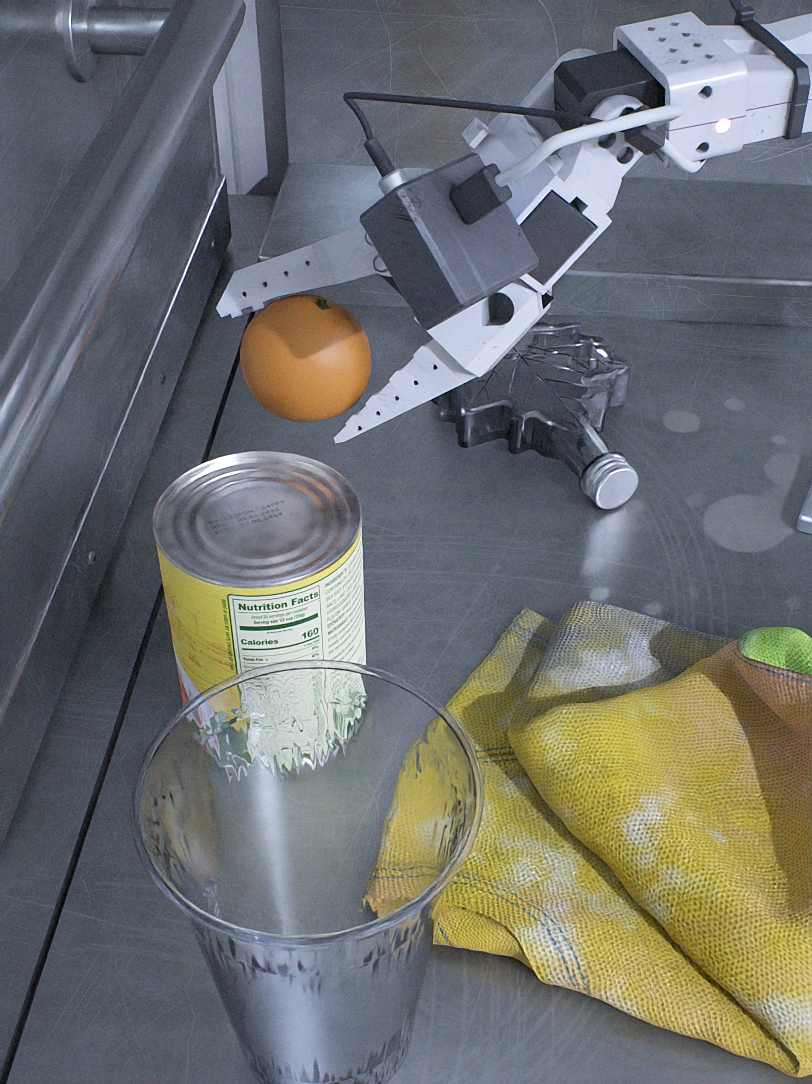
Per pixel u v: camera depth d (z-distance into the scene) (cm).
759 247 77.1
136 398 63.4
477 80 80.7
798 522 62.8
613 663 55.1
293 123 83.5
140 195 41.6
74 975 45.9
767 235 78.1
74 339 35.9
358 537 48.1
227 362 73.5
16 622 50.0
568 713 50.2
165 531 48.0
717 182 83.0
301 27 79.5
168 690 55.7
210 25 50.8
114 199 40.3
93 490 57.9
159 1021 44.7
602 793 48.3
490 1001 45.3
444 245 41.1
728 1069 43.5
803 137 81.3
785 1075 43.3
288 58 80.8
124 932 47.2
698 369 73.1
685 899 45.3
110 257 38.8
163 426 69.2
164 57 47.6
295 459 51.1
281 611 46.8
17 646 50.2
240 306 52.3
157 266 66.8
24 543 50.3
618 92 45.9
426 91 81.4
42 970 47.0
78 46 51.8
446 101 48.0
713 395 71.3
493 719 54.1
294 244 77.2
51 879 48.8
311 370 50.9
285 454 51.1
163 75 46.6
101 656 57.1
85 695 55.4
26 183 48.3
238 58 83.4
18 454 32.3
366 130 49.9
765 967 43.4
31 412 33.1
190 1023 44.6
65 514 54.9
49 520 53.0
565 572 61.0
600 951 45.1
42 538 52.3
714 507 64.5
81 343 36.3
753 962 43.6
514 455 67.5
